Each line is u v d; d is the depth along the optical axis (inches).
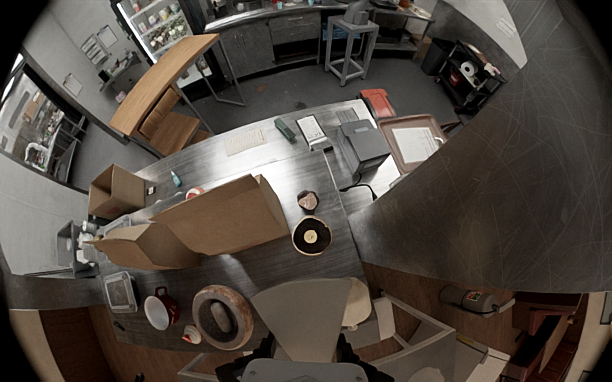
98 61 33.47
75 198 33.79
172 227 11.09
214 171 32.14
